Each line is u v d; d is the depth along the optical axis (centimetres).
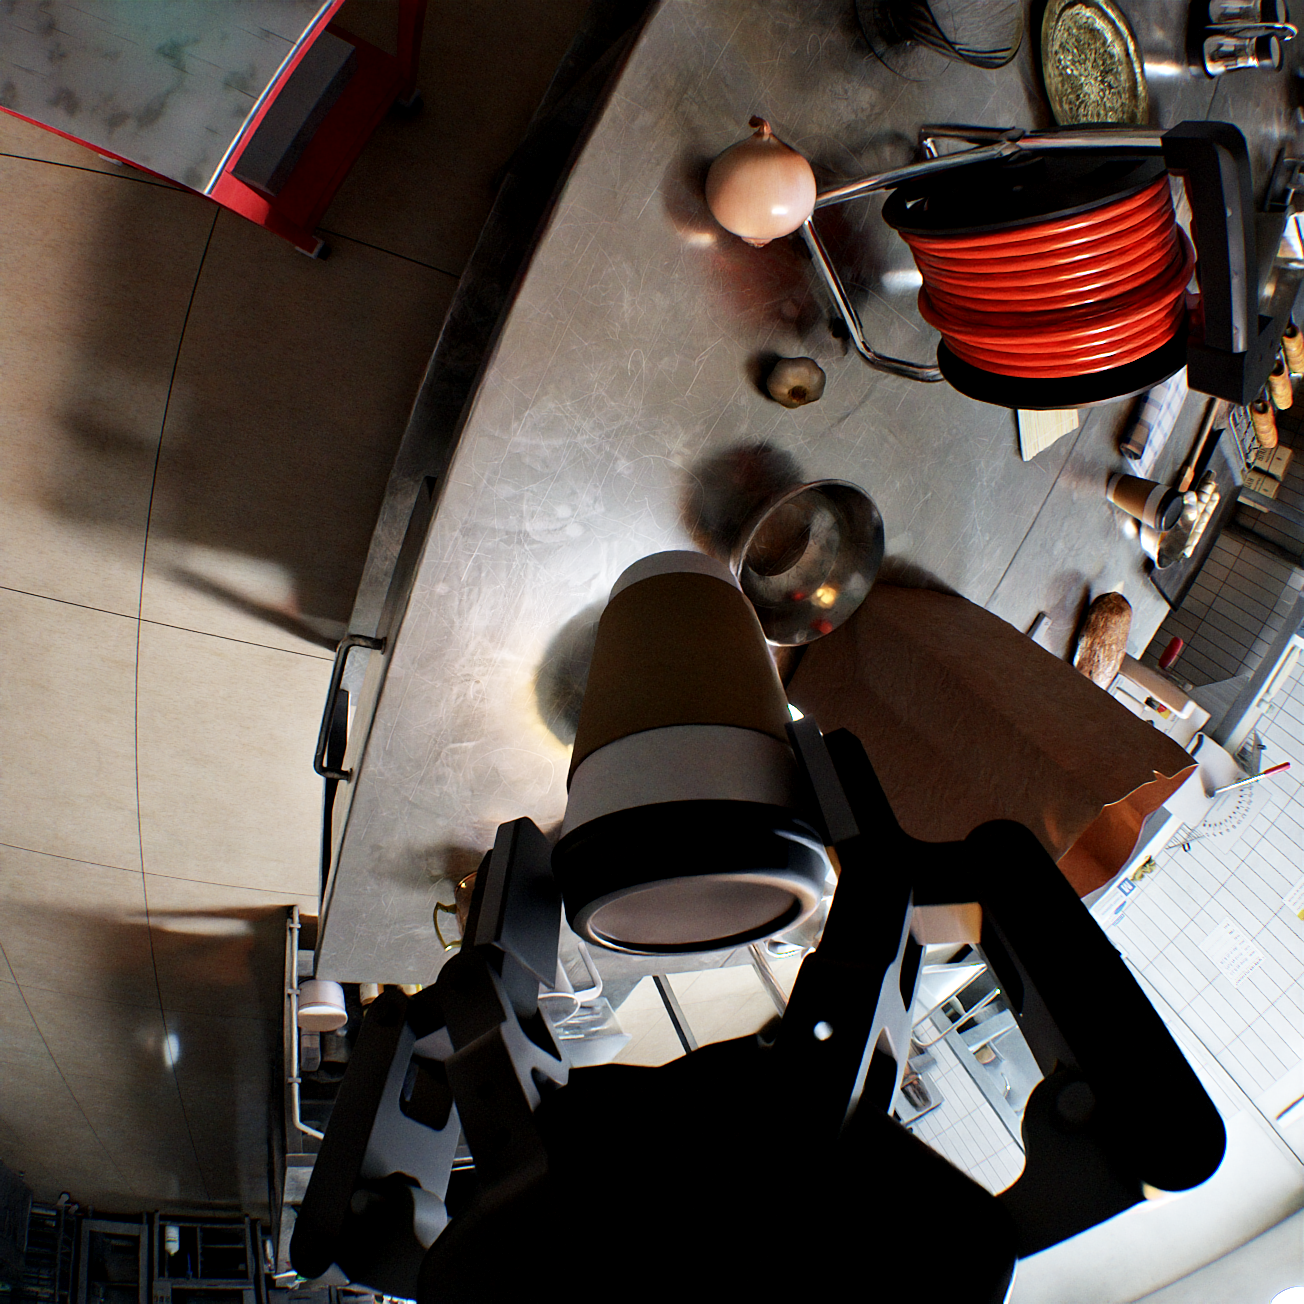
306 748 149.1
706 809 11.4
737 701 13.6
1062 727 42.4
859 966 7.3
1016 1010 7.4
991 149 26.8
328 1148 8.4
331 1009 161.2
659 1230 5.8
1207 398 71.0
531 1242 5.6
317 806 159.7
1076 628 86.9
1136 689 211.9
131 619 116.3
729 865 11.0
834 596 58.0
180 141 30.9
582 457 47.3
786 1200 5.0
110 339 87.6
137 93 27.5
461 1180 126.4
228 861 159.3
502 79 87.0
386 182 91.8
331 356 105.8
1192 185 17.8
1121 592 87.5
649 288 41.7
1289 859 175.0
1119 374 29.6
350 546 127.1
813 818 12.4
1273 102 43.7
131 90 27.1
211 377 99.2
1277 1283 84.2
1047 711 44.6
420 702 54.1
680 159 36.9
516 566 50.4
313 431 112.1
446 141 90.9
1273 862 181.6
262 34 28.6
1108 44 36.5
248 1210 349.7
